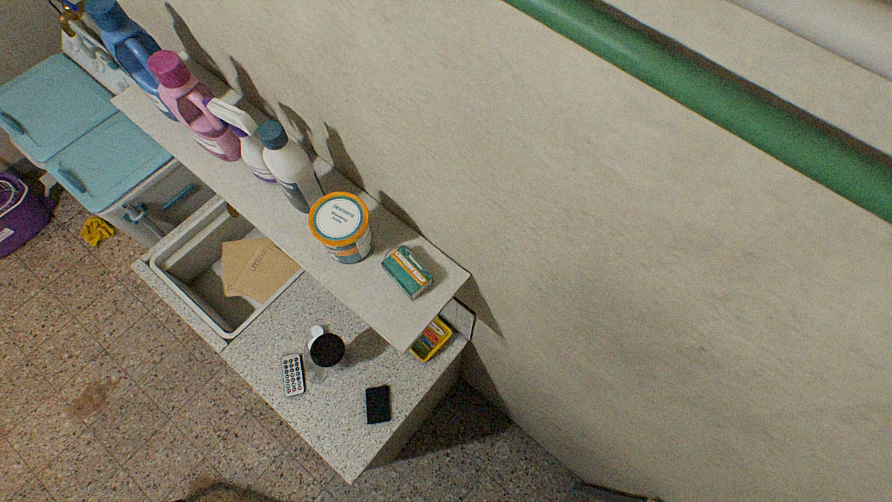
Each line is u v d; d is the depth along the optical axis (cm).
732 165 35.5
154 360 224.3
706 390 65.4
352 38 59.1
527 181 56.3
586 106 41.0
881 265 33.5
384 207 102.4
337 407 136.3
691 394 69.5
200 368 223.3
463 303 118.8
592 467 168.0
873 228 31.8
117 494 201.6
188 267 164.4
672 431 86.3
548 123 46.0
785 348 47.3
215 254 171.7
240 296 169.4
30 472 204.4
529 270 75.7
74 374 221.1
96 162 175.6
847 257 34.8
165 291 149.4
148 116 110.8
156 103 104.8
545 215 59.4
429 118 61.0
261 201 102.3
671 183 41.0
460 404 219.1
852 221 32.5
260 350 142.5
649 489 133.3
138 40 95.8
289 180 86.1
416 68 54.4
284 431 212.8
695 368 62.8
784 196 34.5
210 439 210.9
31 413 214.2
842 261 35.3
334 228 86.4
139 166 175.3
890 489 53.4
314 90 80.5
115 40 92.2
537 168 52.9
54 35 236.5
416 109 61.5
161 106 104.9
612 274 59.1
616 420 105.1
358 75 65.5
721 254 43.4
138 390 218.7
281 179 86.5
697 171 38.1
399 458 209.3
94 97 187.8
